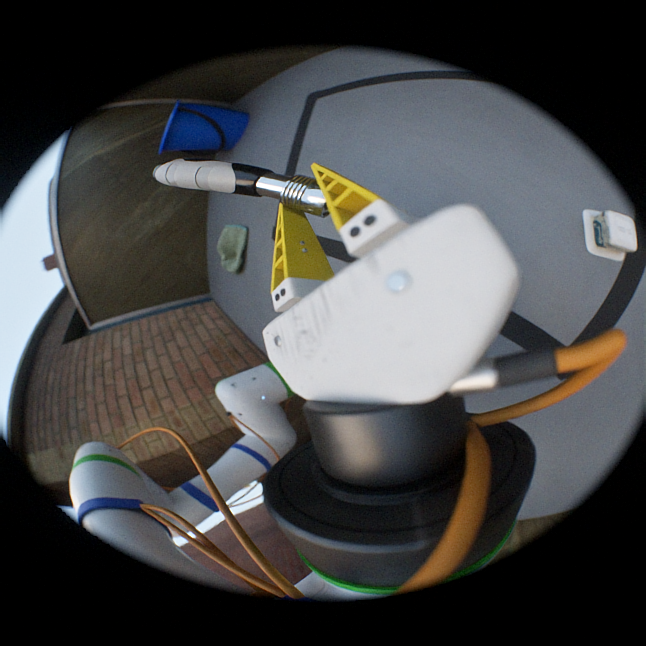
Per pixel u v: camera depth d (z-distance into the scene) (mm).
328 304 58
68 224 288
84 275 479
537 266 132
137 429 521
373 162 207
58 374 505
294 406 1030
